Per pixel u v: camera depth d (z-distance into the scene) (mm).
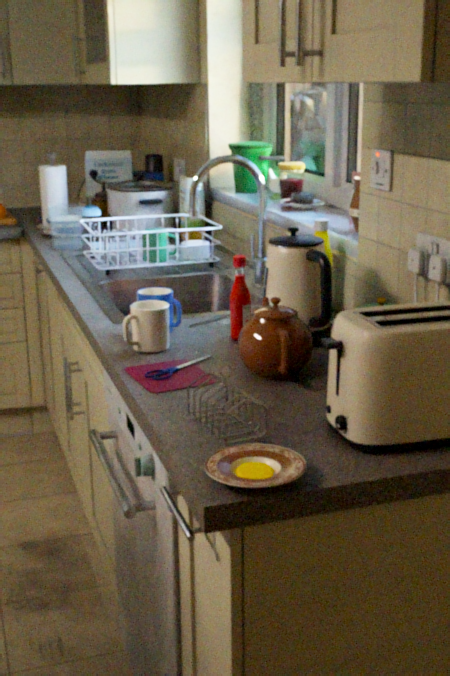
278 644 1279
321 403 1537
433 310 1422
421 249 1721
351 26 1297
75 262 2753
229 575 1226
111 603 2547
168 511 1519
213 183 3137
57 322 2995
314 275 1841
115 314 2131
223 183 3148
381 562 1297
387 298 1916
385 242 1901
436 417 1326
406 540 1301
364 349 1288
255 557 1226
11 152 3938
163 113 3639
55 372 3290
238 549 1216
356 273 2051
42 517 3056
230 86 3063
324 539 1255
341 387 1350
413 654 1365
